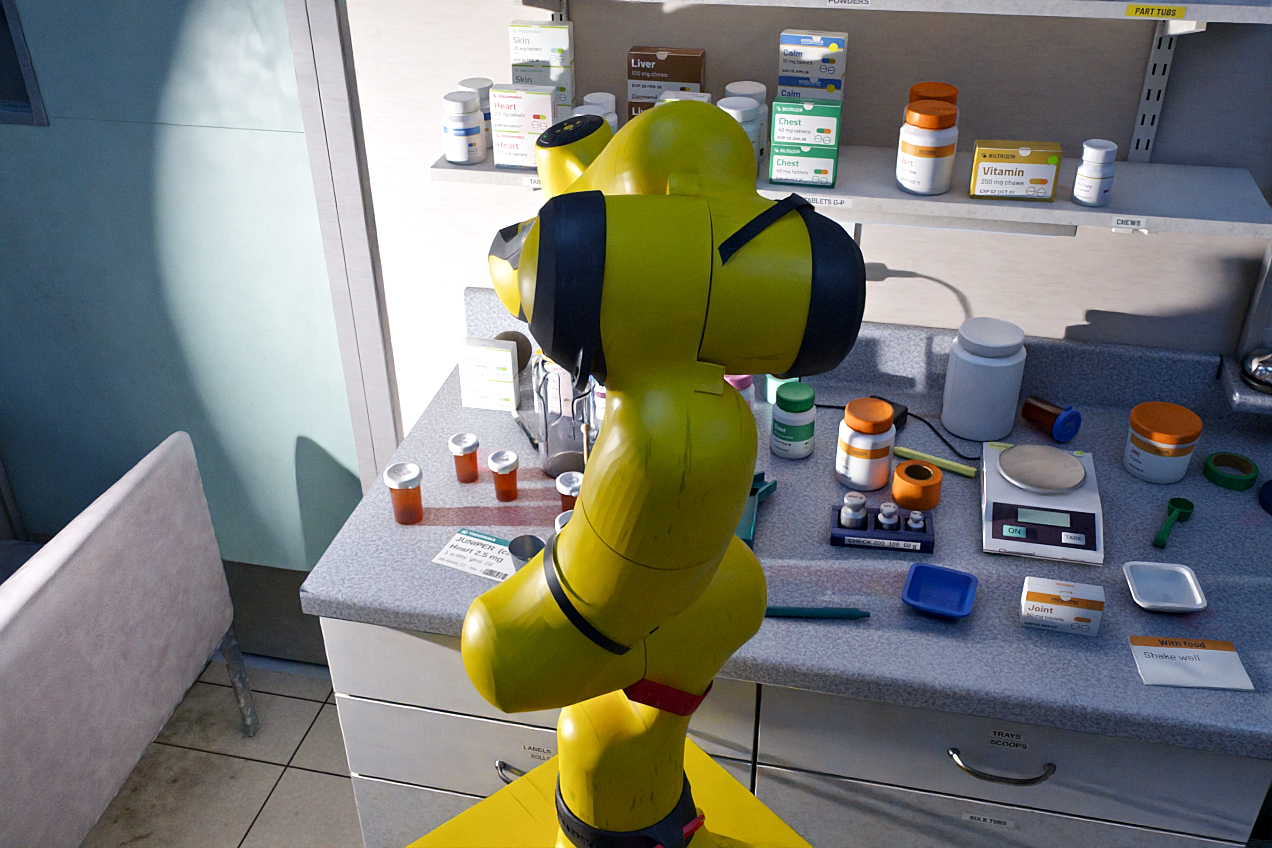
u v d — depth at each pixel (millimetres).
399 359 2001
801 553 1467
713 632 943
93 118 2003
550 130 1156
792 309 717
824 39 1508
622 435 726
